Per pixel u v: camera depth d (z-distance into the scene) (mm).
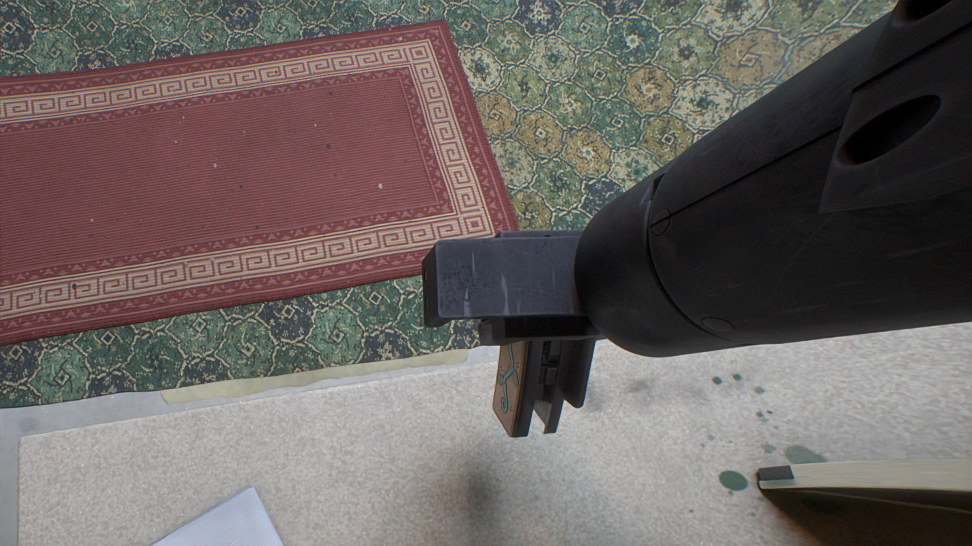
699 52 1451
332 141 1372
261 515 322
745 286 112
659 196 130
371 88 1425
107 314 1227
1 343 1205
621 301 150
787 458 338
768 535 324
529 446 340
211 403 1175
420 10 1516
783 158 100
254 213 1308
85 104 1409
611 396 350
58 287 1248
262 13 1513
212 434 342
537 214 1312
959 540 327
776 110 106
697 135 1380
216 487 332
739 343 134
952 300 99
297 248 1279
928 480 271
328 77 1436
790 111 103
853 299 103
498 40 1482
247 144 1370
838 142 86
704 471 335
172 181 1336
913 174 79
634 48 1465
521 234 181
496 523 326
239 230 1294
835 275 100
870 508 330
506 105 1414
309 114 1398
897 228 92
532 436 342
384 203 1316
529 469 335
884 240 93
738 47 1448
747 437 342
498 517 327
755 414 346
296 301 1243
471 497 330
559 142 1378
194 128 1385
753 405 348
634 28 1483
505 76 1444
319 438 341
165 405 1174
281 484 333
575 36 1483
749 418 345
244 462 337
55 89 1424
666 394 350
